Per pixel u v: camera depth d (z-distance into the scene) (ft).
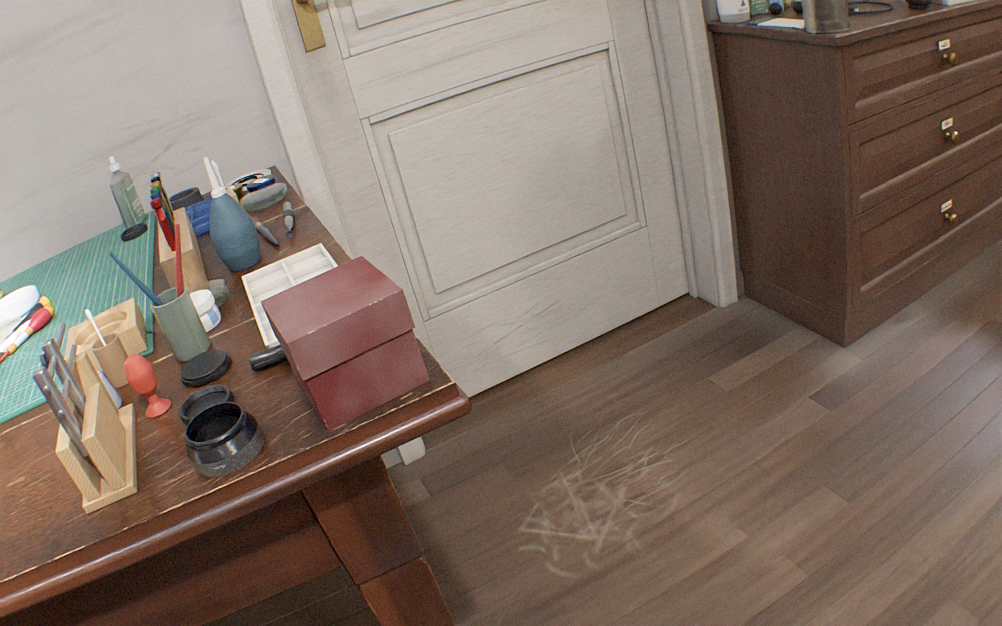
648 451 4.967
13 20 3.181
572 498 4.737
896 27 4.405
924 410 4.579
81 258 3.493
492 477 5.085
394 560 1.967
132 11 3.514
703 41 5.238
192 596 1.742
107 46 3.520
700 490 4.529
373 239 5.098
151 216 3.816
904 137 4.910
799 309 5.757
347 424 1.686
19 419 2.067
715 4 5.231
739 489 4.448
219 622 4.274
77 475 1.517
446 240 5.378
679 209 6.199
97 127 3.660
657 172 5.985
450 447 5.475
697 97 5.417
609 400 5.560
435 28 4.741
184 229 2.772
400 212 5.162
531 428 5.472
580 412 5.512
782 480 4.415
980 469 3.966
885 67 4.554
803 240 5.382
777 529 4.081
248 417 1.667
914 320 5.480
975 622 3.078
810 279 5.485
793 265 5.613
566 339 6.176
